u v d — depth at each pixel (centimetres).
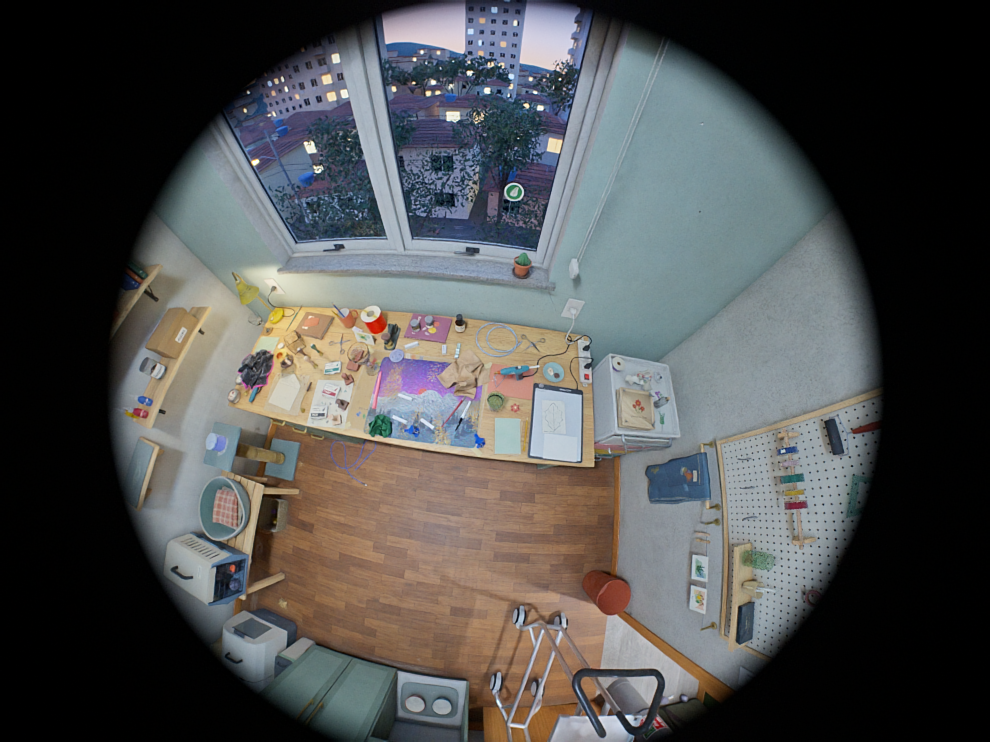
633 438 100.2
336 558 128.4
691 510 89.5
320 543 130.8
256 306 118.1
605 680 103.6
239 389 94.3
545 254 90.7
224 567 72.3
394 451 162.1
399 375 104.3
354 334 111.4
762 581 45.3
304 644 94.3
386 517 144.0
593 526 151.0
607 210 61.3
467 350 108.0
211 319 93.5
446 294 106.5
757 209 44.5
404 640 111.4
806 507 37.4
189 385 84.4
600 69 31.3
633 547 124.4
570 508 155.5
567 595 131.1
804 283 46.7
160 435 67.7
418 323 109.1
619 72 28.2
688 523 89.0
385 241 89.2
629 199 56.3
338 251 92.4
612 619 123.6
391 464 158.4
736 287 72.9
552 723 80.5
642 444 96.4
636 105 33.6
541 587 133.0
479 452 94.4
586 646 115.5
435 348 111.3
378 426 92.8
